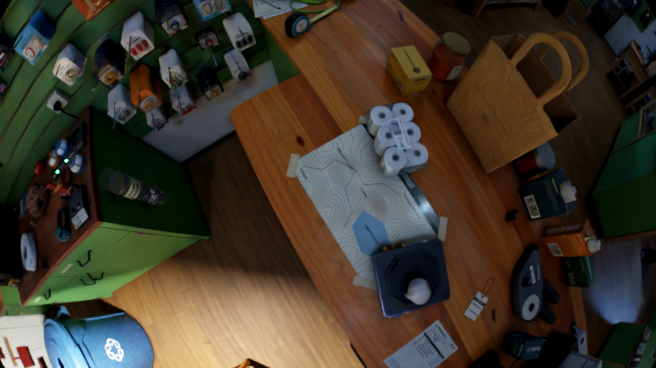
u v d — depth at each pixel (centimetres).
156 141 113.6
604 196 116.8
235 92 120.0
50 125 51.8
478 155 52.5
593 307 116.8
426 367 43.1
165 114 91.7
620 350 69.5
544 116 29.5
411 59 51.5
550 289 43.0
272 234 139.0
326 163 53.3
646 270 112.3
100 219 54.2
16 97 28.2
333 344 124.8
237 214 141.6
